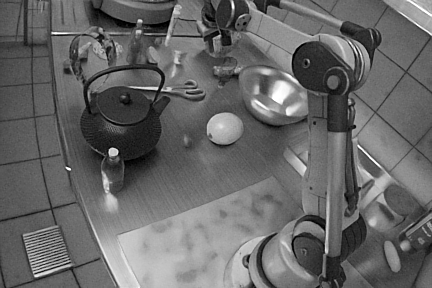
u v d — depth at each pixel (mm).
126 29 762
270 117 692
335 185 212
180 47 850
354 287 424
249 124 719
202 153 556
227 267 348
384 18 729
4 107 952
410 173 707
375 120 765
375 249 546
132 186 403
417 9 423
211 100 719
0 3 1409
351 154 265
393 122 733
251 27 390
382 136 755
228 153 596
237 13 376
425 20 416
